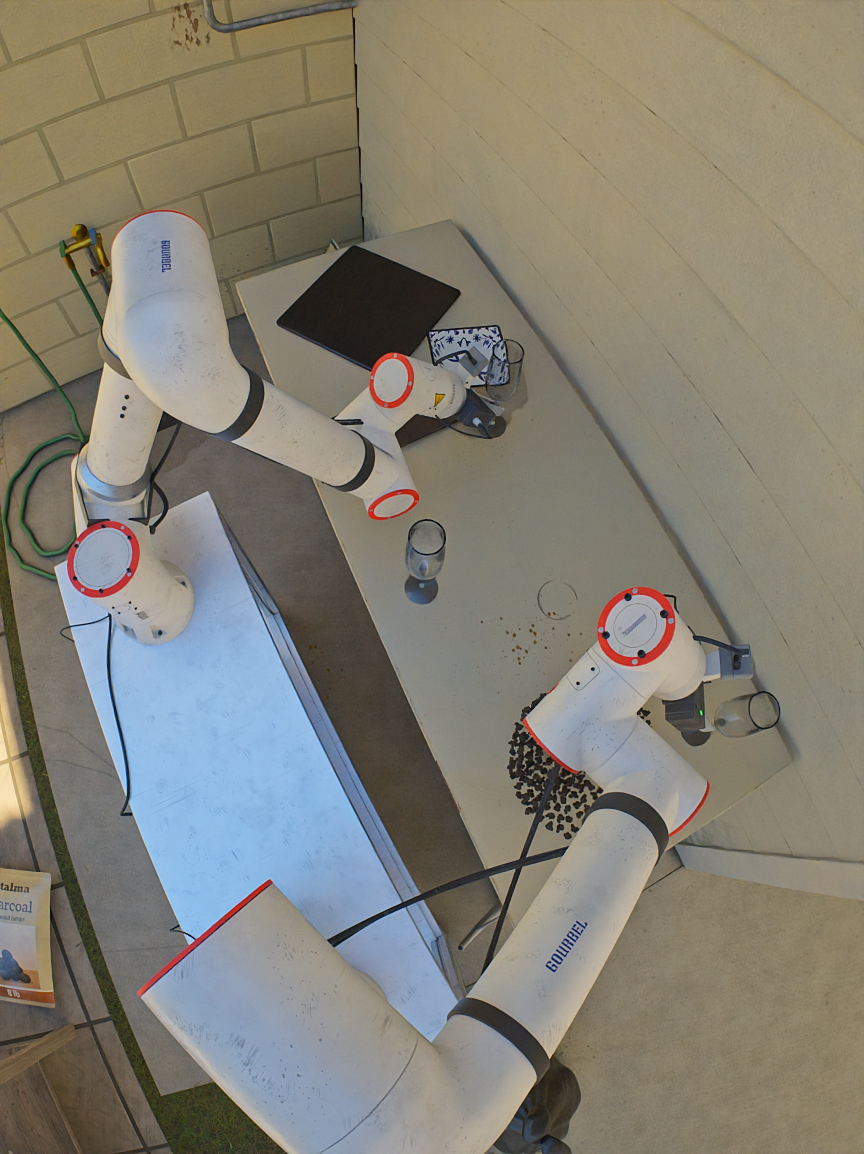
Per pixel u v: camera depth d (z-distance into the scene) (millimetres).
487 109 1081
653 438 1049
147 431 757
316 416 700
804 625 821
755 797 1088
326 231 2128
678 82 641
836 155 498
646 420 1049
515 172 1092
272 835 849
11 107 1229
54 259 1697
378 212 1964
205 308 548
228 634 976
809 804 921
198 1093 1230
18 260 1631
